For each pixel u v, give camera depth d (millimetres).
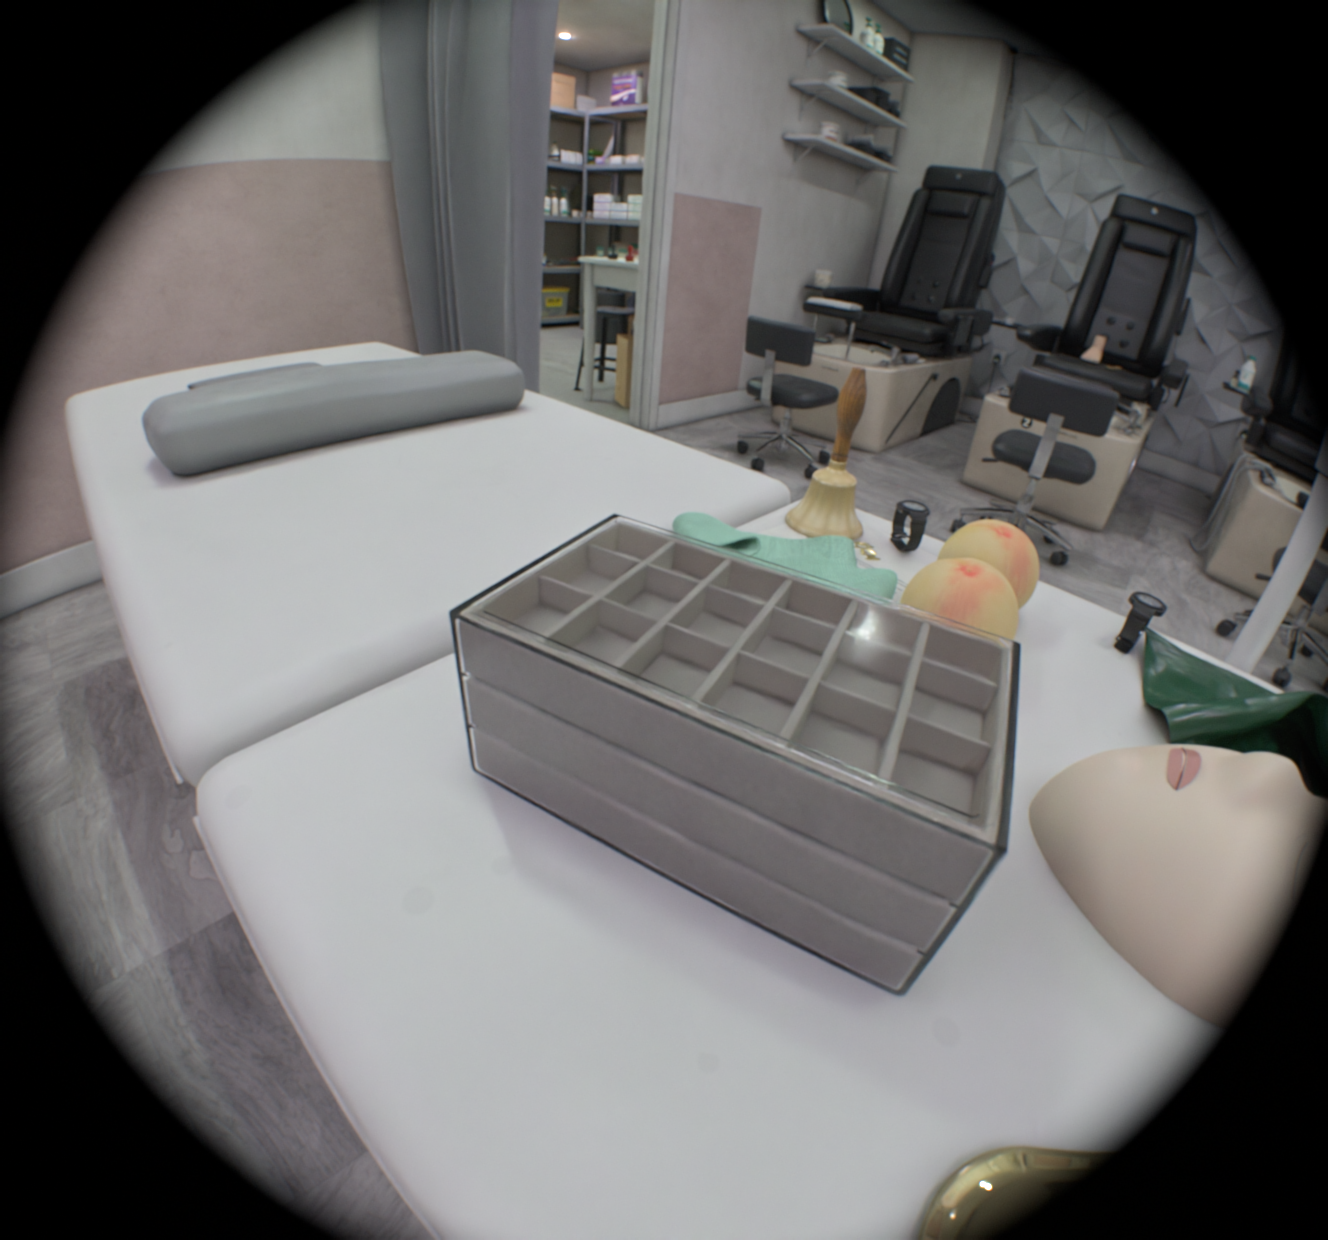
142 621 405
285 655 385
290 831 277
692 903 268
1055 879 288
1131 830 258
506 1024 217
